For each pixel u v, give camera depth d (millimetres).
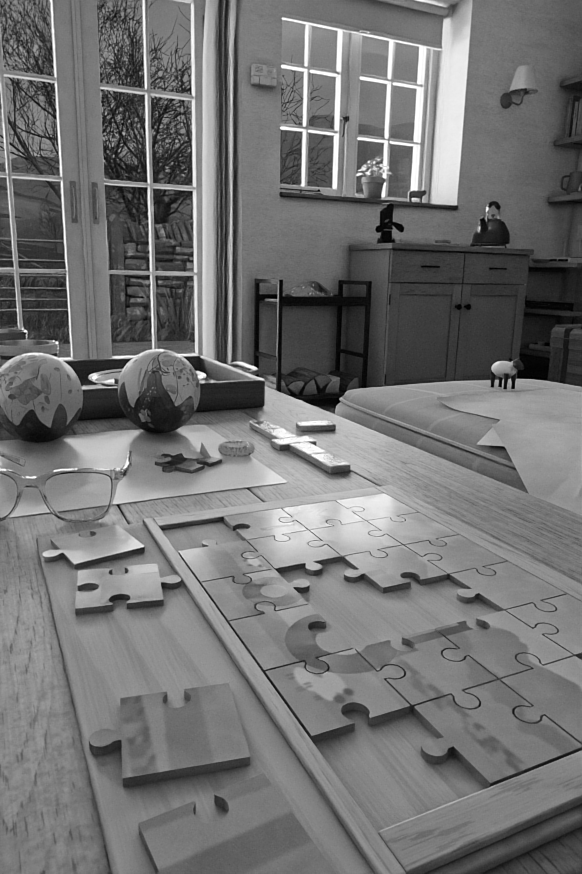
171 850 213
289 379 3203
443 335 3349
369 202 3422
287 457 710
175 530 488
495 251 3340
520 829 227
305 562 429
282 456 714
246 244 3209
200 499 573
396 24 3471
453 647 333
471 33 3463
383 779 250
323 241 3379
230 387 941
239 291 3281
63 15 2901
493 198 3767
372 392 1242
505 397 1144
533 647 335
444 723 276
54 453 704
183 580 402
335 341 3544
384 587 397
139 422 771
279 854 212
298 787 245
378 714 281
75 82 2972
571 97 3748
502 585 402
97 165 3101
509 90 3645
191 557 433
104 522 516
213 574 409
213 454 711
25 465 659
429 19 3545
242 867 207
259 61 3033
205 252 3262
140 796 240
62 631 348
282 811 229
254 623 353
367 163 3493
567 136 3797
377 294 3242
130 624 357
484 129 3634
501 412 1021
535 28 3624
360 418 1172
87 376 1146
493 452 892
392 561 433
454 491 608
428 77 3725
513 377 1231
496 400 1117
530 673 313
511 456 849
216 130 3065
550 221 3984
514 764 254
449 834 221
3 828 232
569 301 4119
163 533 472
